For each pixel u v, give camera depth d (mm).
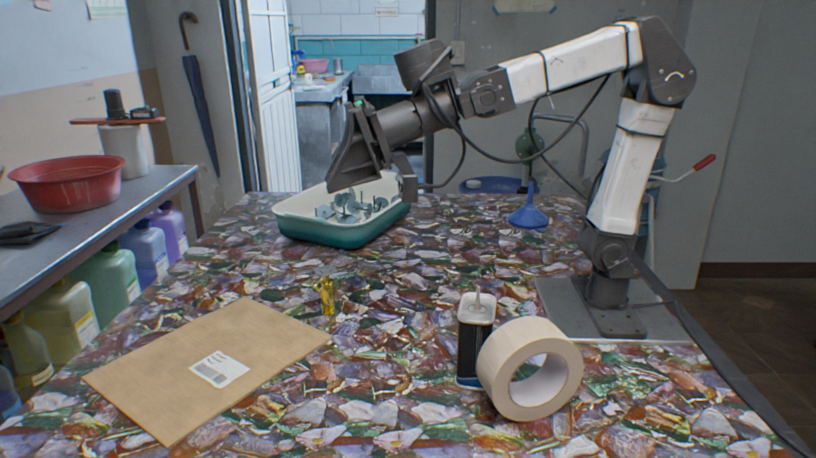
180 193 2704
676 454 587
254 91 2665
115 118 1605
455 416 645
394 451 593
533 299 913
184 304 903
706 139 2439
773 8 2340
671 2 2334
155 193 1521
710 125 2414
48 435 618
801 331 2372
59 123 1780
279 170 3148
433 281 978
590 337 787
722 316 2495
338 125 4588
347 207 1276
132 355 758
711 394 680
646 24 663
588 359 751
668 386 695
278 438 612
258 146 2775
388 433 619
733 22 2244
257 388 693
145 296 930
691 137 2436
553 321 830
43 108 1703
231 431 623
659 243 2645
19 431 625
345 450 595
